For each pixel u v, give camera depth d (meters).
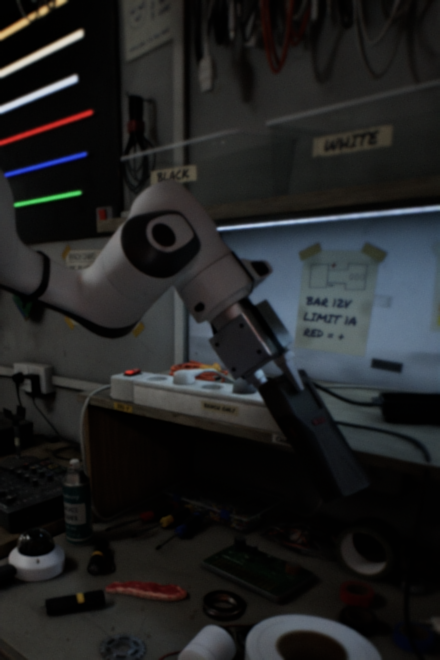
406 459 0.745
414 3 0.923
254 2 1.032
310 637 0.739
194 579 1.069
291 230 1.160
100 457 1.285
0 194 0.618
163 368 1.525
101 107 1.445
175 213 0.704
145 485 1.406
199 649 0.797
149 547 1.196
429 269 0.993
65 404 1.890
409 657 0.836
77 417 1.859
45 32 1.526
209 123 1.247
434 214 0.967
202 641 0.812
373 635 0.887
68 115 1.538
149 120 1.363
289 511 1.314
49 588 1.072
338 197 0.801
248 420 0.922
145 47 1.317
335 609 0.955
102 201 1.522
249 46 1.115
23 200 1.770
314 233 1.127
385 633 0.890
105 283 0.728
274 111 1.134
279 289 1.212
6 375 2.119
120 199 1.476
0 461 1.744
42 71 1.570
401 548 1.011
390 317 1.060
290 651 0.747
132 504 1.389
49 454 1.804
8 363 2.088
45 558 1.101
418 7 0.920
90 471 1.277
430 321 1.012
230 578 1.049
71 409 1.873
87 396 1.201
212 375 1.174
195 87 1.251
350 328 1.119
